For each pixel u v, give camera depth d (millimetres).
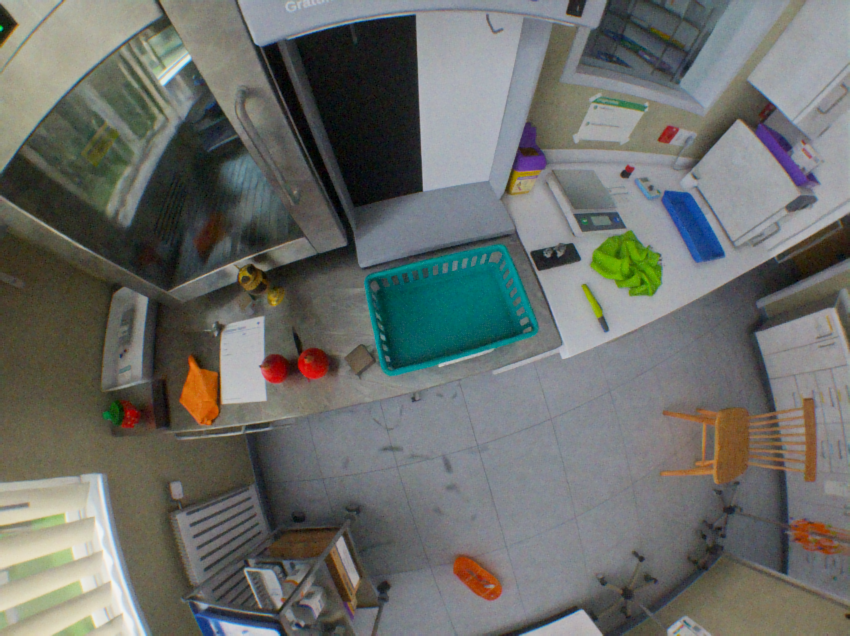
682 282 616
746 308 1541
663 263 636
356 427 1311
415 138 488
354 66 306
